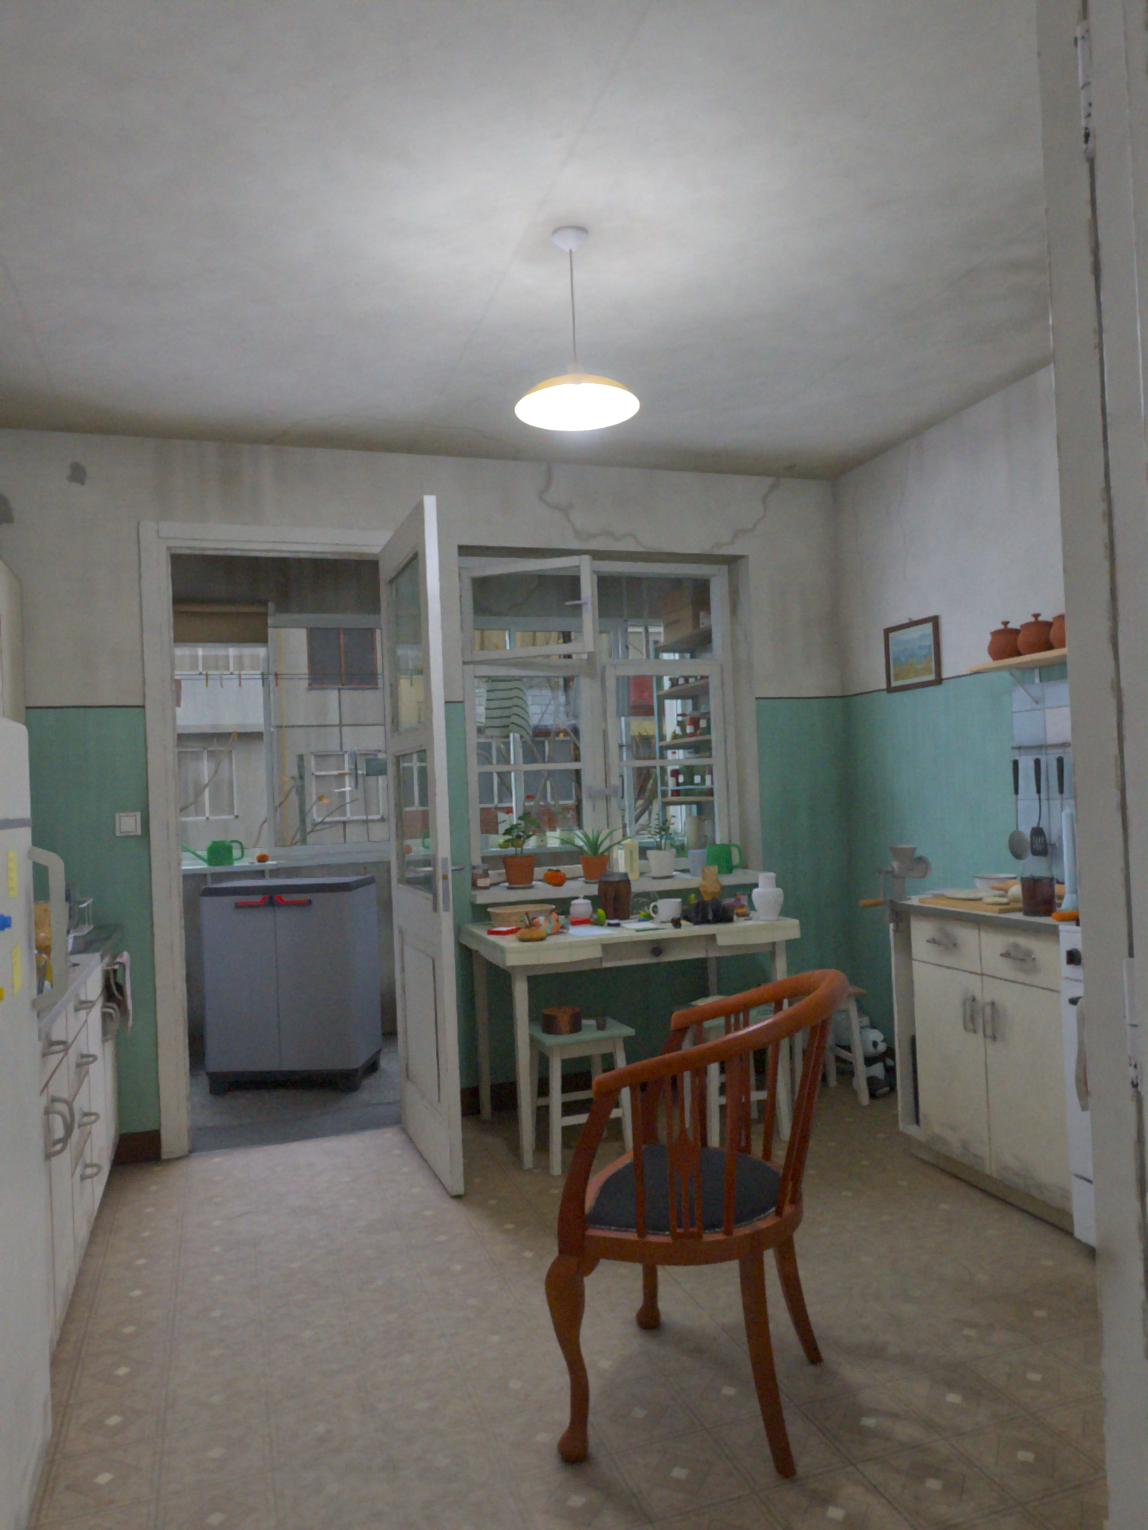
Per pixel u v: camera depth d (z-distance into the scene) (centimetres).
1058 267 87.0
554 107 208.2
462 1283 271.7
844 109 212.7
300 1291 271.1
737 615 472.4
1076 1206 271.8
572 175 231.5
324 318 294.8
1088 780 86.0
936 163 232.7
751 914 405.3
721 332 314.9
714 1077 364.3
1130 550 79.3
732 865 453.2
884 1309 249.4
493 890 420.3
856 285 288.6
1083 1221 269.7
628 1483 190.7
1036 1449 195.4
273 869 551.4
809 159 229.2
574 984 429.7
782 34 190.6
